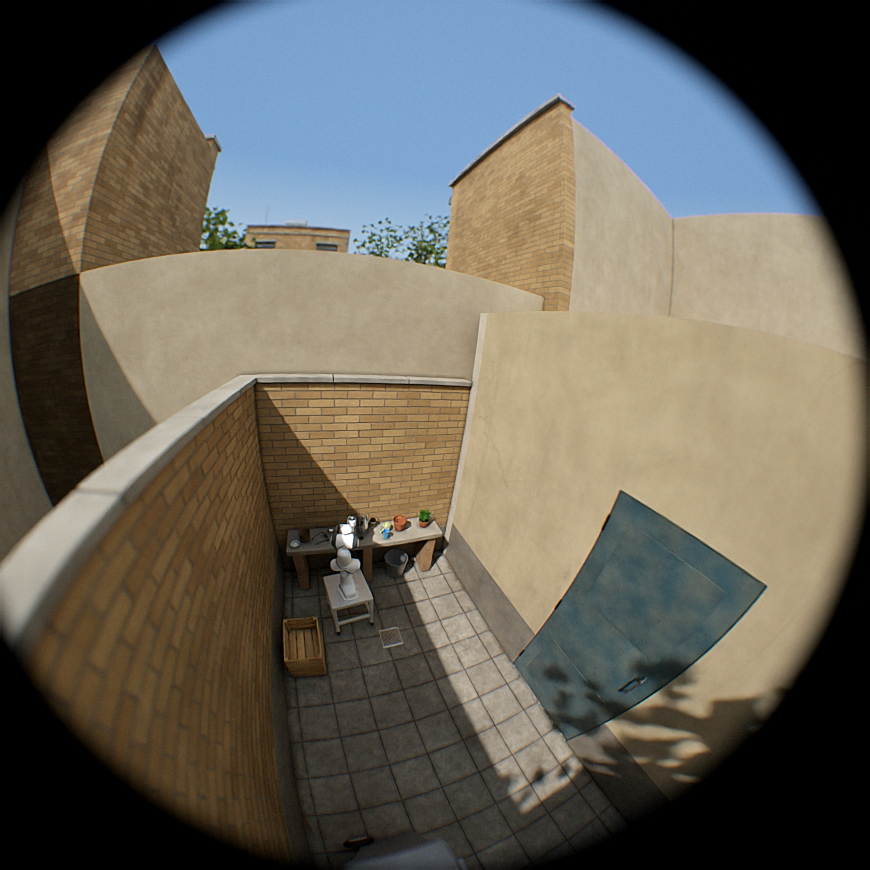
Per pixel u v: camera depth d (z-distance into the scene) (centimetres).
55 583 15.8
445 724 130.2
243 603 119.5
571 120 173.7
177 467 76.2
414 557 320.7
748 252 169.7
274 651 150.6
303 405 217.7
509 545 206.9
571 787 61.4
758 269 163.1
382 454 258.8
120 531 40.6
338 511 264.3
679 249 293.3
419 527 283.1
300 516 251.8
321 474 244.7
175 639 49.1
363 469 257.4
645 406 103.8
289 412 215.5
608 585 115.4
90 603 23.7
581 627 126.5
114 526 38.6
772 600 31.3
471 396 265.7
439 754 105.6
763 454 48.6
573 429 150.0
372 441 250.5
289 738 102.9
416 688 161.4
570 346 148.3
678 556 80.5
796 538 29.4
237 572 123.0
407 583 278.8
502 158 290.2
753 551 46.4
